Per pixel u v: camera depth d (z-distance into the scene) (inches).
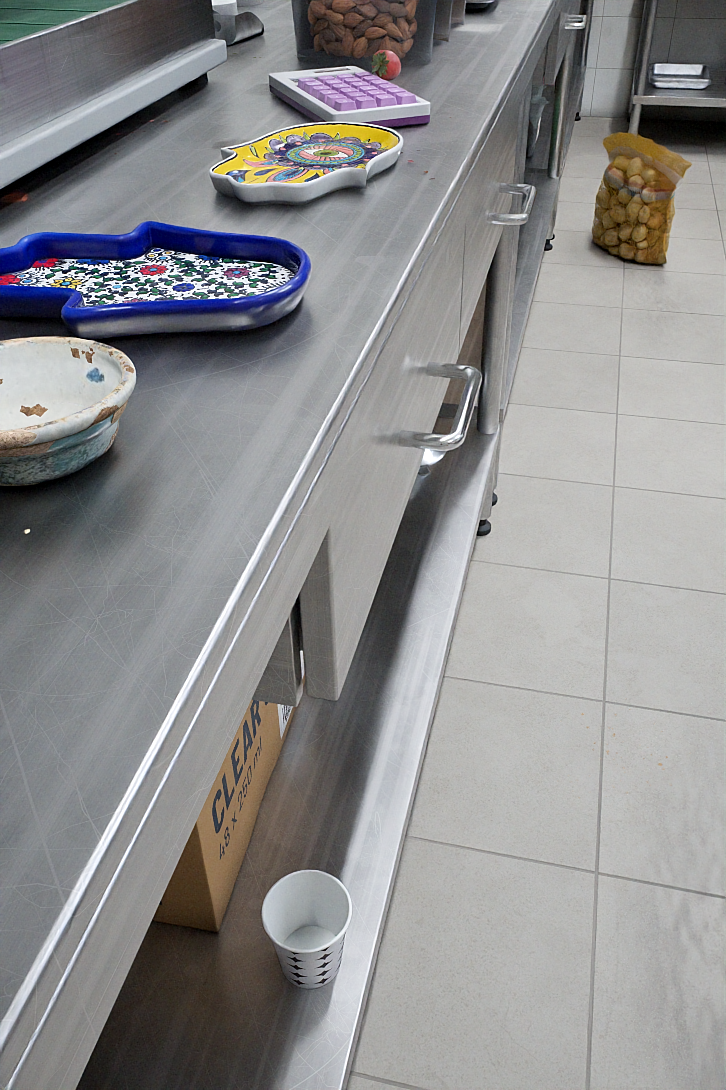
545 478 75.97
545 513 72.03
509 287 58.84
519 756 53.19
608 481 75.48
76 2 28.55
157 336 16.69
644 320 99.99
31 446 11.98
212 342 16.48
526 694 56.99
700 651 59.84
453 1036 40.95
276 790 40.79
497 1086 39.33
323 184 22.51
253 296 16.25
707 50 159.90
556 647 60.24
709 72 149.83
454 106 30.21
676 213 127.32
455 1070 39.84
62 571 11.40
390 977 43.05
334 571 17.56
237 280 18.08
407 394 22.98
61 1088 8.03
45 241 18.91
